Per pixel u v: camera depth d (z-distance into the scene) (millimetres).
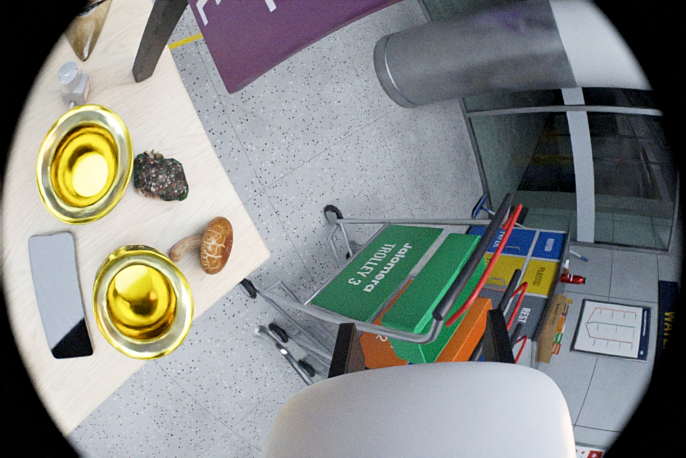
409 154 2169
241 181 1381
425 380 52
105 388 275
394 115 2039
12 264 188
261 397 1512
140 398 1062
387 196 2040
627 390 1129
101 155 271
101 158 271
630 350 1334
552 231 2223
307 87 1564
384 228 1329
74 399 237
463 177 2736
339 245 1800
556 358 1749
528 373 51
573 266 2353
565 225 2851
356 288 1049
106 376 279
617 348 1436
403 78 1798
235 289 1399
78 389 245
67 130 178
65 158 229
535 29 1056
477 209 2841
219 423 1339
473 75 1499
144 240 321
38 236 213
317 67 1592
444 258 979
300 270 1637
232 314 1393
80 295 256
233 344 1400
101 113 195
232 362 1397
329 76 1652
